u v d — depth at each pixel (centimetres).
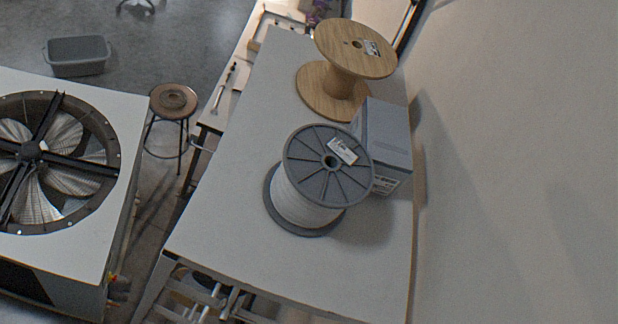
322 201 52.6
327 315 44.6
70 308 150.2
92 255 114.3
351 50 83.3
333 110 87.0
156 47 387.8
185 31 412.5
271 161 76.3
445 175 56.2
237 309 63.5
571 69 27.3
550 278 16.6
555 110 28.8
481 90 53.9
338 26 92.7
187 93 244.6
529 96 36.6
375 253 51.6
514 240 26.6
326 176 57.3
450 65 73.2
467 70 63.0
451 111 64.9
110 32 409.7
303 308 47.2
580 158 20.5
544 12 37.2
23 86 191.3
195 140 202.2
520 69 41.4
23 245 116.1
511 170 34.8
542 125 30.8
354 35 88.9
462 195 46.3
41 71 353.1
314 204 55.2
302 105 91.0
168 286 72.7
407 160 58.4
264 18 266.1
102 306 146.0
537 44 37.7
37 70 354.1
